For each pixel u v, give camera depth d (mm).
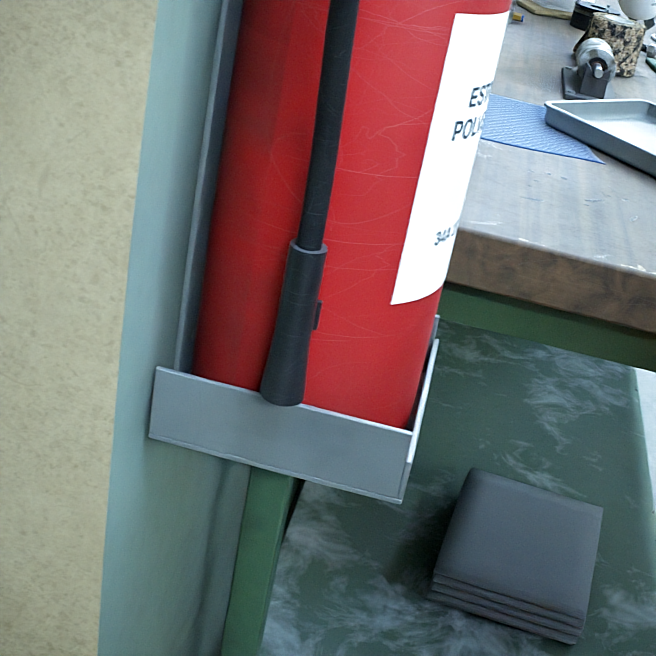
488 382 2085
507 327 906
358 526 1609
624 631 1493
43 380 609
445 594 1470
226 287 662
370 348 656
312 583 1474
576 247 848
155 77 528
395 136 588
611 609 1533
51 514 653
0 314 595
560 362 2218
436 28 563
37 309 589
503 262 845
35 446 632
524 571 1471
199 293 739
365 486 673
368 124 582
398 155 595
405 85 574
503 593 1434
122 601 743
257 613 1094
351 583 1489
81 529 653
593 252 845
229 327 668
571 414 2031
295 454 673
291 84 584
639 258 853
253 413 665
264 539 1048
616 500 1794
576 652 1437
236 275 652
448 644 1411
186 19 554
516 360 2189
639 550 1676
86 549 660
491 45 597
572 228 886
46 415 620
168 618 947
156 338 665
